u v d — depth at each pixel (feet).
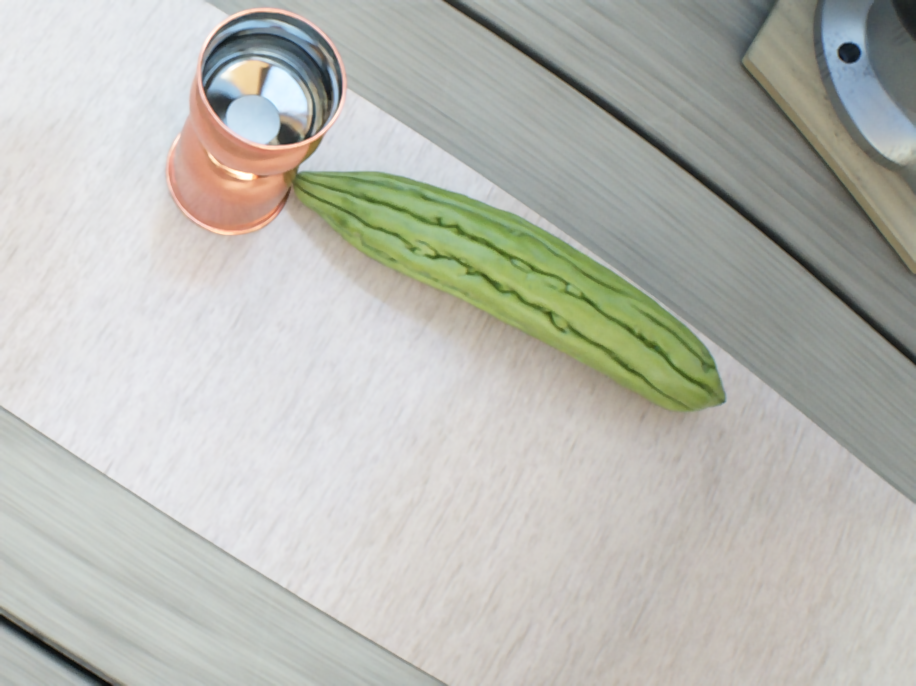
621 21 1.393
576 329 1.160
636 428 1.234
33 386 1.247
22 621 1.187
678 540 1.193
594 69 1.371
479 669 1.156
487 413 1.241
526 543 1.197
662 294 1.285
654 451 1.225
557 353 1.260
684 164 1.350
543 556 1.192
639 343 1.150
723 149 1.344
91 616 1.182
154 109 1.340
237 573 1.195
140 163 1.321
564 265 1.160
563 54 1.376
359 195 1.231
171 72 1.354
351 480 1.220
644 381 1.169
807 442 1.224
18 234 1.296
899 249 1.289
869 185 1.300
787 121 1.359
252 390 1.248
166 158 1.323
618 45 1.383
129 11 1.376
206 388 1.248
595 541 1.196
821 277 1.306
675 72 1.374
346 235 1.253
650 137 1.357
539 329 1.178
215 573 1.195
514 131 1.343
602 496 1.211
